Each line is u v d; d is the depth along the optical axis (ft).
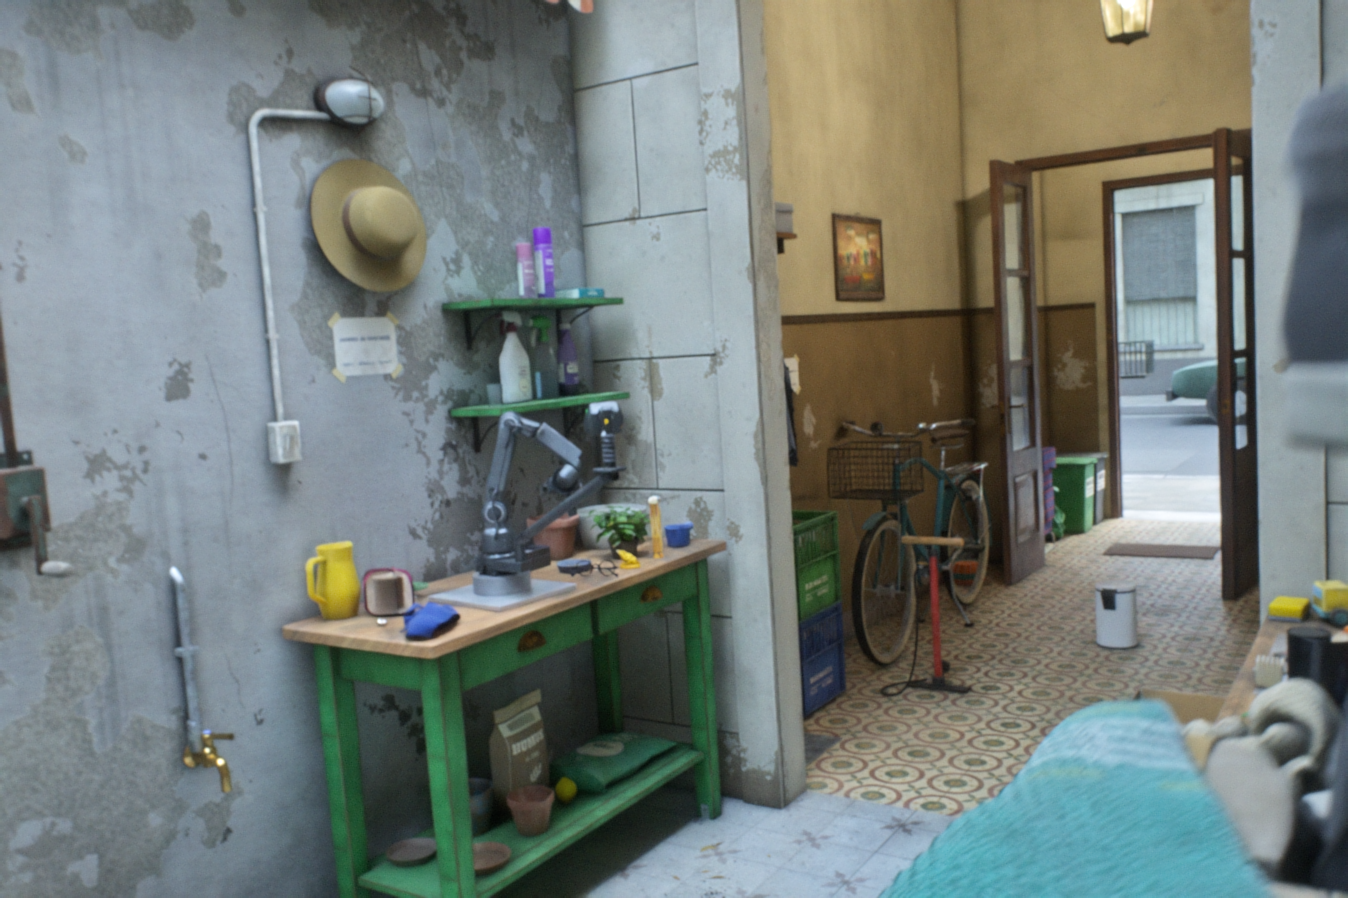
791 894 10.032
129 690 8.061
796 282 16.640
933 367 21.257
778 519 11.761
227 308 8.728
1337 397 1.444
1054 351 27.507
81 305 7.779
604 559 11.037
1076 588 20.559
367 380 9.883
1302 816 2.366
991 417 22.867
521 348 11.088
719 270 11.482
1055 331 27.441
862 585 15.807
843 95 18.003
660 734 12.618
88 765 7.813
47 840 7.579
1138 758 1.759
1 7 7.346
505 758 10.291
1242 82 19.818
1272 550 9.050
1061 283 27.246
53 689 7.615
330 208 9.459
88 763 7.813
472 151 10.980
